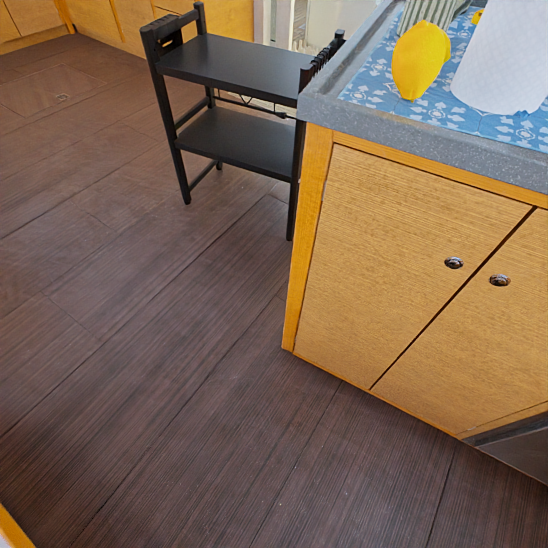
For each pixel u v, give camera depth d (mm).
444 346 685
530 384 642
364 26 588
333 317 814
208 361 1167
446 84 491
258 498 934
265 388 1119
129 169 1797
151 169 1804
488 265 491
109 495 926
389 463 999
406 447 1027
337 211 557
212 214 1610
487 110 443
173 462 979
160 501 922
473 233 465
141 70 2526
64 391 1088
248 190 1727
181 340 1211
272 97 1029
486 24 404
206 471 968
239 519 905
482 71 422
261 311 1301
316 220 601
